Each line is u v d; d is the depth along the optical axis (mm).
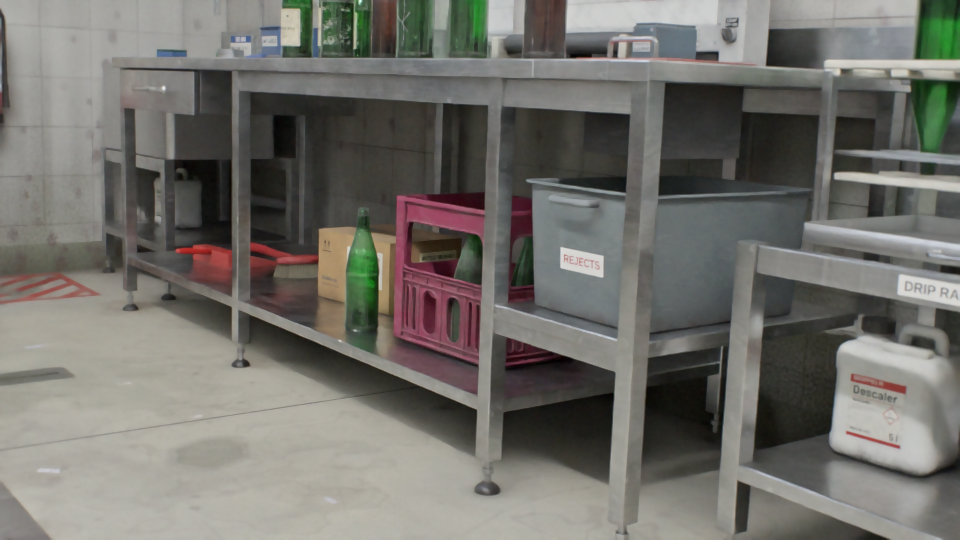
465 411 2927
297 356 3443
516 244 3454
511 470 2490
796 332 2216
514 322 2216
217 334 3697
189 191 4667
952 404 1944
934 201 2327
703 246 2074
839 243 1868
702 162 2828
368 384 3154
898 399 1928
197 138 4196
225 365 3304
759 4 2431
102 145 4775
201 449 2554
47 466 2409
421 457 2554
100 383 3065
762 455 2015
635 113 1905
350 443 2635
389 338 2829
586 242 2108
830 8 2497
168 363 3303
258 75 3059
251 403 2929
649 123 1892
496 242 2247
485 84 2248
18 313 3905
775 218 2179
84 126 4719
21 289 4326
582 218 2110
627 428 1974
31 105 4582
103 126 4765
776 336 2181
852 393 1994
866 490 1854
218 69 3199
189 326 3800
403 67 2431
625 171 3051
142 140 4330
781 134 2626
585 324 2102
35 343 3486
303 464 2480
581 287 2135
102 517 2144
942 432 1935
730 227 2107
